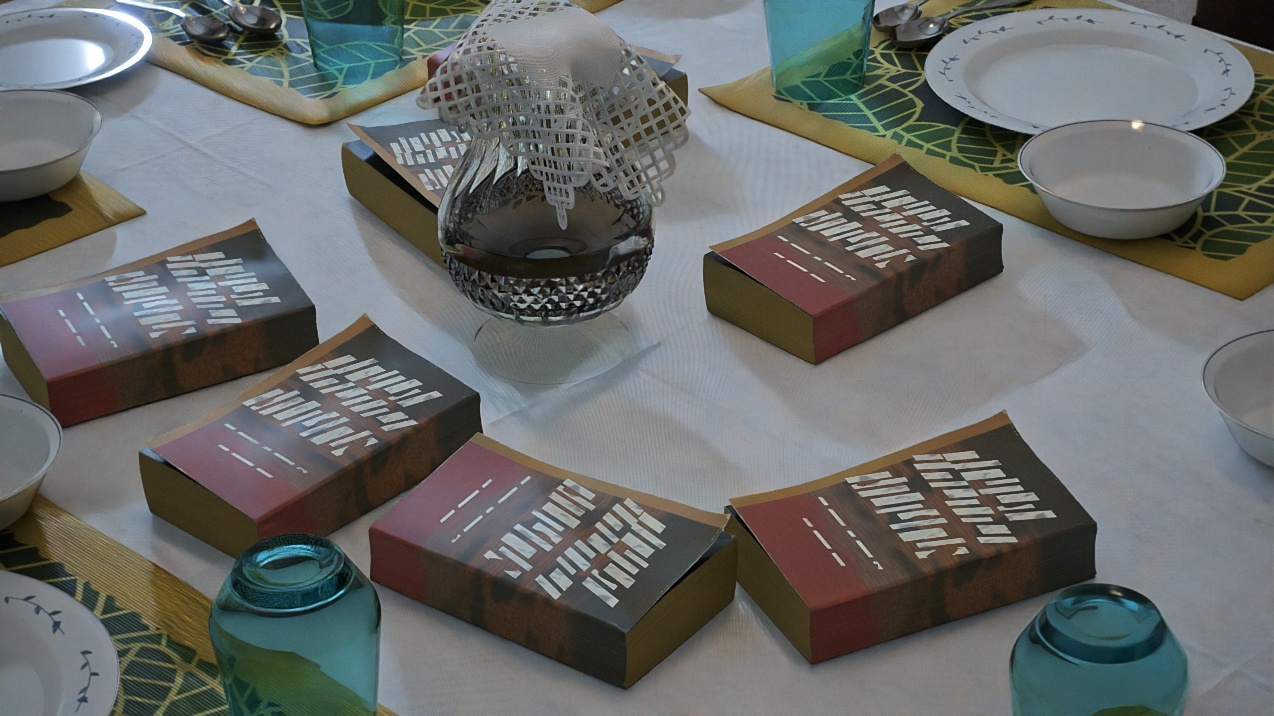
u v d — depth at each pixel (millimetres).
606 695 1505
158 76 2266
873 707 1490
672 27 2333
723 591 1567
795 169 2083
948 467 1611
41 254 1987
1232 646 1532
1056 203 1950
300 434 1671
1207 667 1515
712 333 1861
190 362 1798
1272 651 1527
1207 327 1853
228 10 2383
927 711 1486
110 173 2105
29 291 1831
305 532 1634
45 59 2290
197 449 1653
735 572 1572
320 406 1697
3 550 1642
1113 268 1930
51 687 1505
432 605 1579
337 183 2080
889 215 1909
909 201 1925
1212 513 1651
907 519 1572
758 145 2122
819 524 1569
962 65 2207
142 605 1587
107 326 1800
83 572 1619
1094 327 1856
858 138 2124
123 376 1777
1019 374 1803
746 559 1576
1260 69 2221
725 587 1568
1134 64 2224
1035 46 2258
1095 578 1593
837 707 1491
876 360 1823
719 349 1841
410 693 1511
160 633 1562
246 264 1862
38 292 1832
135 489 1703
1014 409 1764
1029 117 2139
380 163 2006
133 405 1787
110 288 1838
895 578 1530
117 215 2035
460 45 1745
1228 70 2179
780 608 1546
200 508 1636
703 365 1823
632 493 1588
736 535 1582
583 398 1788
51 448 1670
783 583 1534
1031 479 1603
